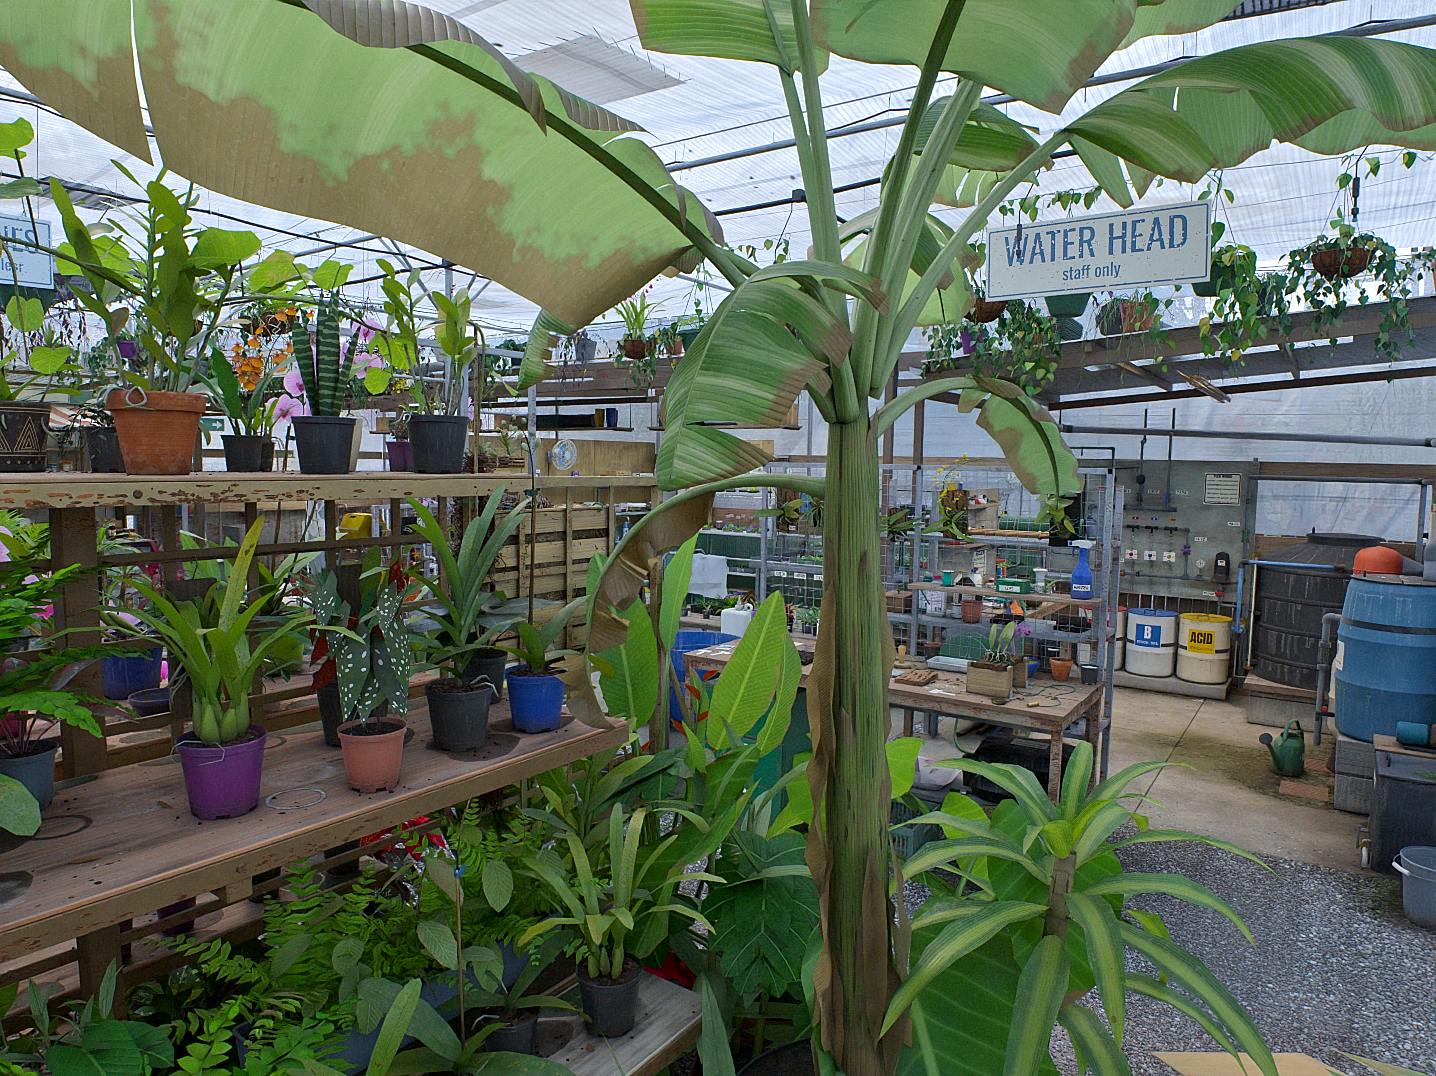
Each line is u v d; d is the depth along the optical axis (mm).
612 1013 1804
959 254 1912
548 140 1085
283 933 1718
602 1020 1806
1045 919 1768
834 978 1605
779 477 1512
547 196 1128
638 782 2489
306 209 919
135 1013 2427
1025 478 1701
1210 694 6984
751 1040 2513
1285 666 6182
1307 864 4009
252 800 1466
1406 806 3840
